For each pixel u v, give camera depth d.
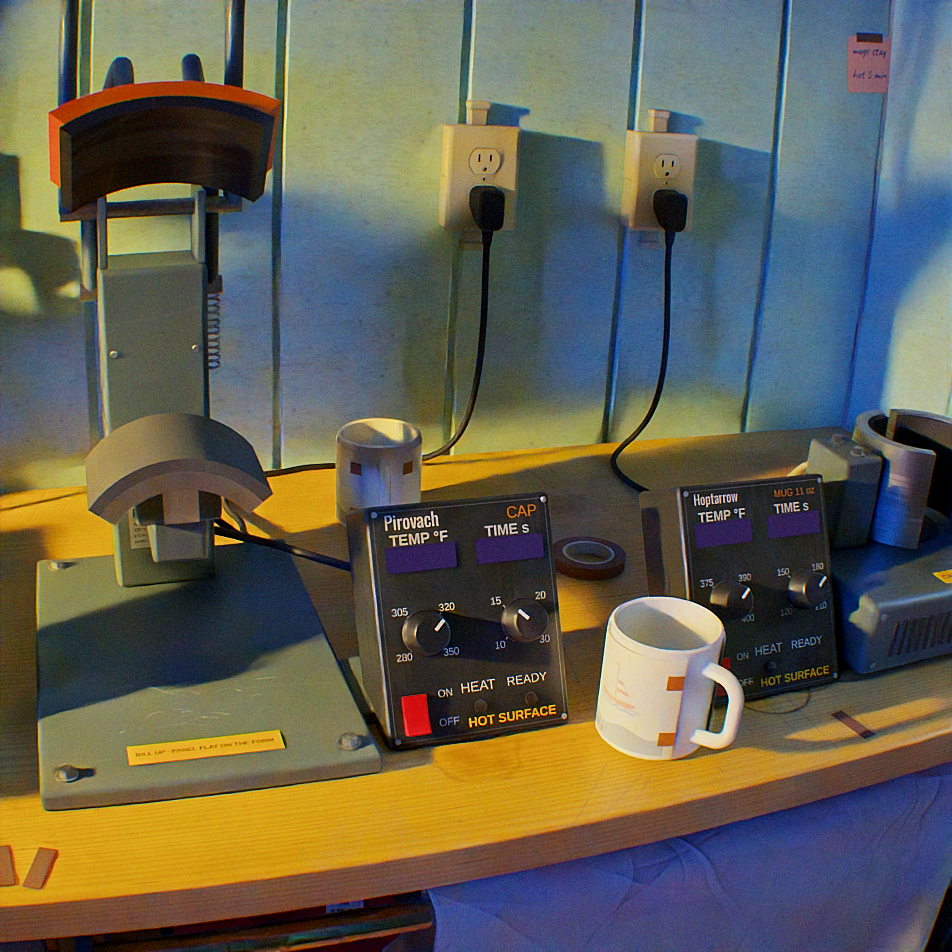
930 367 1.347
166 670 0.860
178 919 0.669
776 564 0.898
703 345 1.412
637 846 0.844
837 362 1.493
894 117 1.345
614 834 0.761
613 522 1.198
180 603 0.958
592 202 1.288
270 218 1.176
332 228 1.203
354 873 0.699
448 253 1.257
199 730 0.791
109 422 0.914
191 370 0.920
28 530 1.104
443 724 0.818
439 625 0.800
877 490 0.972
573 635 0.978
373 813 0.744
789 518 0.903
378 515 0.812
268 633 0.923
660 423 1.435
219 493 0.753
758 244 1.381
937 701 0.891
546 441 1.391
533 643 0.843
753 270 1.393
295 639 0.917
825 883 0.918
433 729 0.815
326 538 1.128
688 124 1.287
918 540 0.978
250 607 0.960
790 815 0.881
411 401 1.313
